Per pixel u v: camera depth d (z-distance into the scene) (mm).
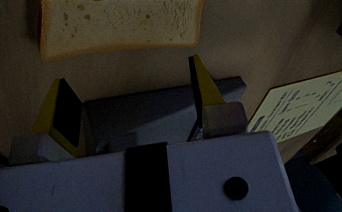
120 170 77
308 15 272
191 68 112
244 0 220
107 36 176
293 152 717
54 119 107
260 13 240
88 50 177
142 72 237
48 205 74
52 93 114
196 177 73
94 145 213
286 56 317
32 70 188
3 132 221
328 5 273
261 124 445
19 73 185
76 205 73
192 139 306
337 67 406
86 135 255
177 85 272
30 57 179
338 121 1630
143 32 185
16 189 78
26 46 172
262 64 308
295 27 279
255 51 283
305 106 470
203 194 70
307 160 3821
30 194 76
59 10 148
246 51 276
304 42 309
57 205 73
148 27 183
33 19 160
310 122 559
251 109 390
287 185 69
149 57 226
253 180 70
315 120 564
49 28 153
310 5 261
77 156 296
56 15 149
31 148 95
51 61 189
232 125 89
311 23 285
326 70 397
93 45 176
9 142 234
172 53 234
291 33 284
